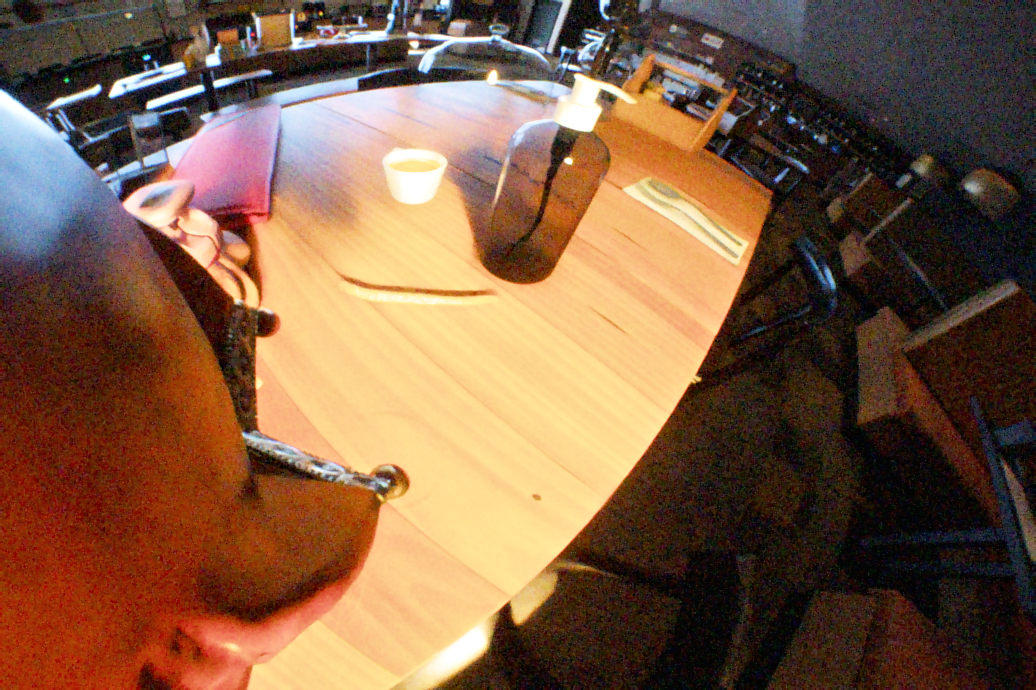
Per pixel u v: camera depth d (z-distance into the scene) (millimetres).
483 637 289
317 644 103
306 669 90
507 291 281
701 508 872
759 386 1229
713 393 1157
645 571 262
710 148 2024
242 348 53
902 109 2122
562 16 6190
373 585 136
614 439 220
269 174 296
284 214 289
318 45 1159
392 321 242
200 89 1352
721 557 188
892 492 989
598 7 6333
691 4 3944
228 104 2144
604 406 234
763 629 581
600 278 315
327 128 423
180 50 1570
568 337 265
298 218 289
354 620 119
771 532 831
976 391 700
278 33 1096
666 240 387
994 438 396
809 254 583
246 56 967
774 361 1345
